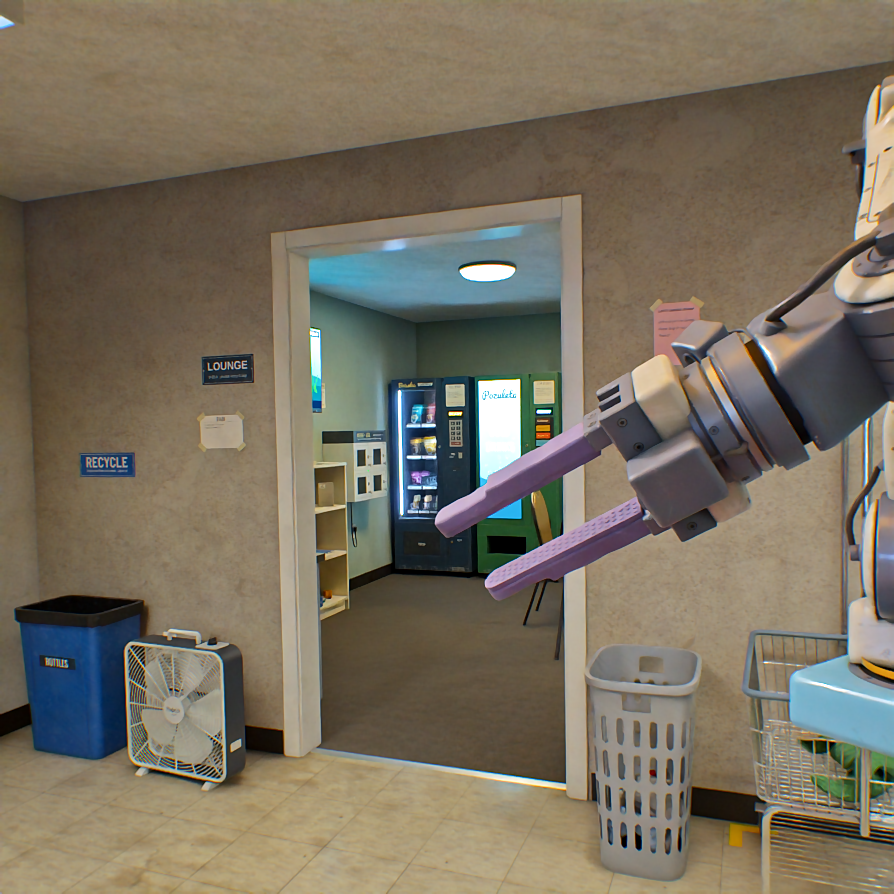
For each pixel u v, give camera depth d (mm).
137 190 3498
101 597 3631
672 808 2353
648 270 2739
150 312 3506
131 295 3539
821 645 2603
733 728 2714
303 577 3340
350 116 2801
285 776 3151
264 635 3377
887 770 2001
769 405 351
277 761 3297
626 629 2828
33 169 3292
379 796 2964
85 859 2560
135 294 3531
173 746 3477
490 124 2898
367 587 6948
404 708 3899
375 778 3118
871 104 552
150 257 3491
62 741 3401
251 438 3351
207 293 3394
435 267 5421
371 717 3785
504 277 5446
